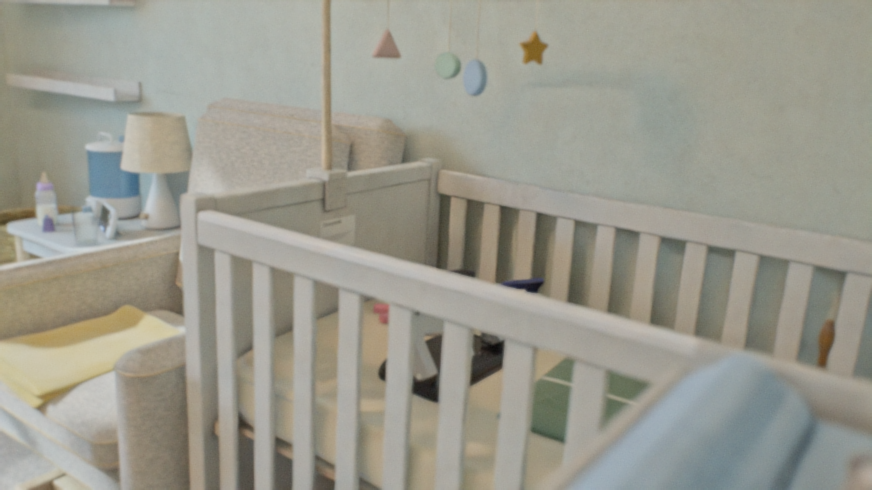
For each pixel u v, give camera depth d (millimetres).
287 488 1691
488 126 1857
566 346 934
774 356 1505
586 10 1654
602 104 1671
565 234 1732
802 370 611
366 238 1743
